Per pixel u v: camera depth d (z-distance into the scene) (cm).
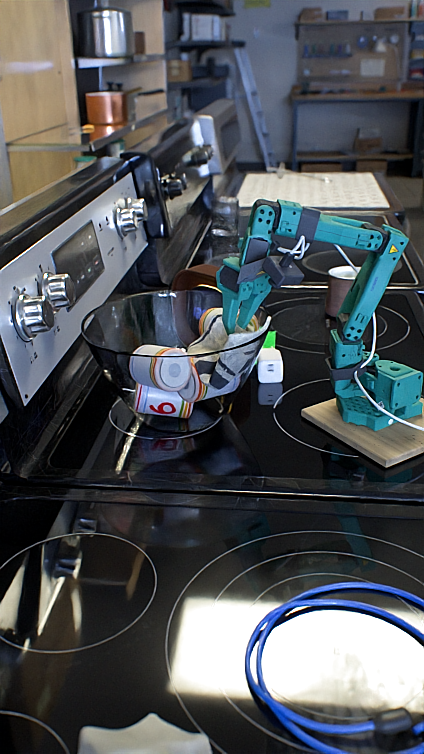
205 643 59.8
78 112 304.3
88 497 79.5
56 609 63.8
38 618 62.9
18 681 56.6
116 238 124.5
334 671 56.9
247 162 886.3
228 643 59.7
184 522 75.2
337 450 88.0
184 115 636.2
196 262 168.0
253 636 59.6
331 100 780.6
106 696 55.1
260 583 66.3
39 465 85.9
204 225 203.0
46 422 94.0
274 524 74.5
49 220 94.6
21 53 251.2
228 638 60.2
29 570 68.7
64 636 60.9
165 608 63.6
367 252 173.1
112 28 299.6
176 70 552.0
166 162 153.1
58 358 91.2
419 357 113.9
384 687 55.4
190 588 65.9
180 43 538.9
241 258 84.7
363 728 51.1
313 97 777.6
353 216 210.4
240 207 226.0
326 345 119.3
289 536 72.7
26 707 54.4
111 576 67.7
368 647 59.1
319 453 87.4
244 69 792.2
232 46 714.5
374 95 770.2
